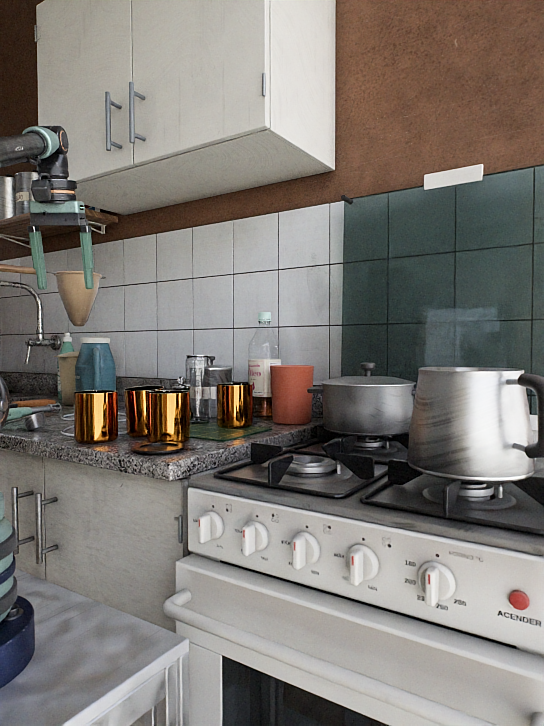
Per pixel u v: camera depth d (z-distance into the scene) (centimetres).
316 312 131.9
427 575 56.0
